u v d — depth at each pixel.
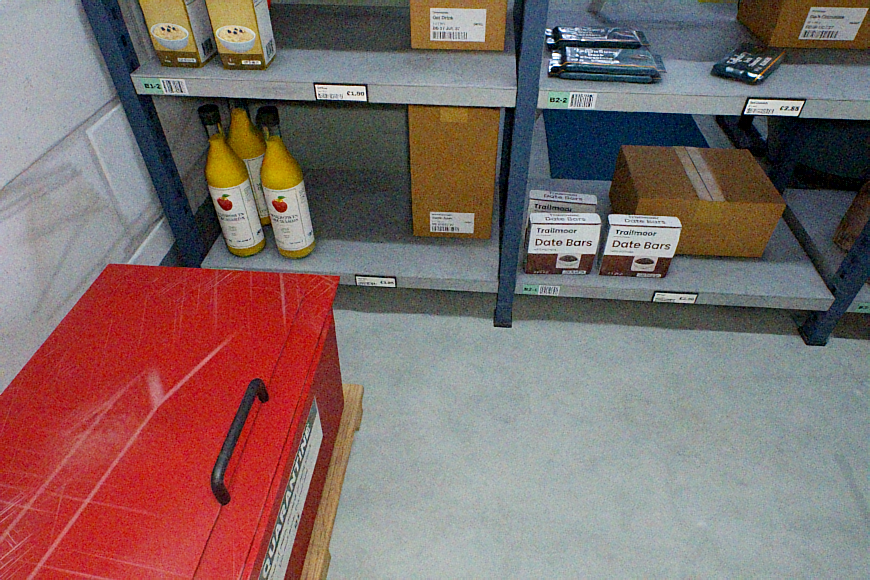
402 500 0.871
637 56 0.842
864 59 0.904
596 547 0.817
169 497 0.538
